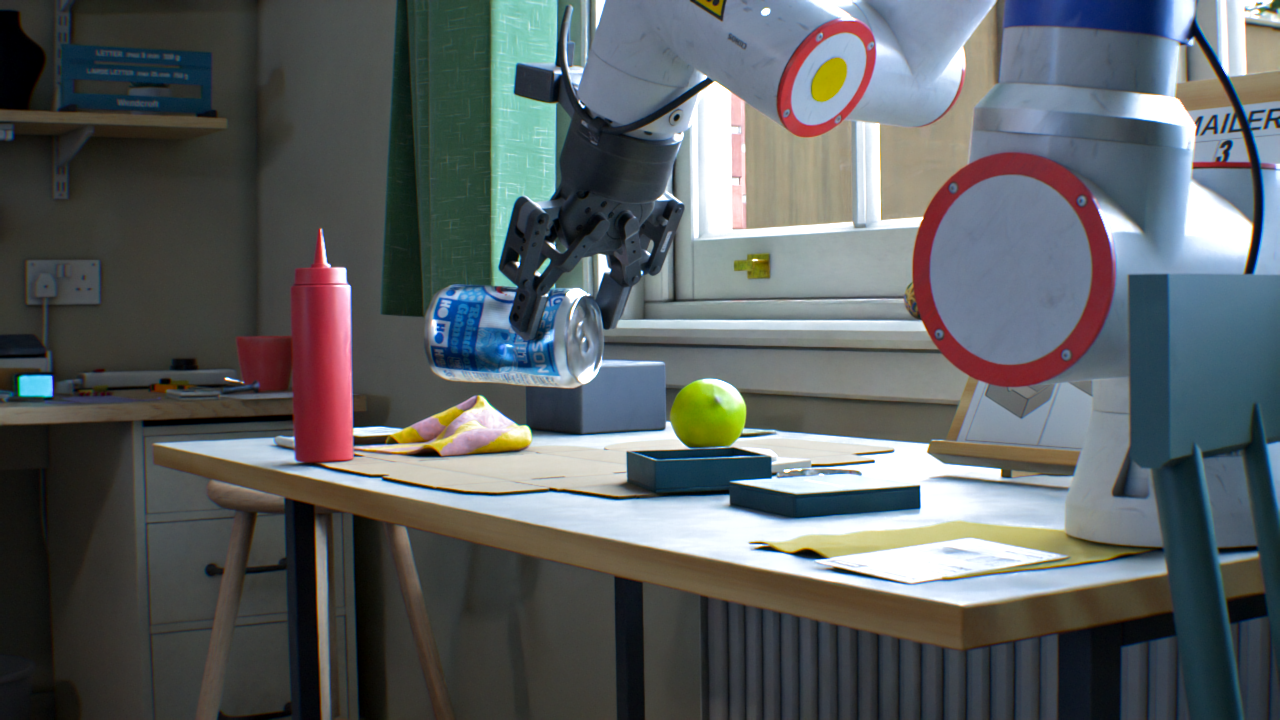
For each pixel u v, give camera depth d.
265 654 2.852
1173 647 1.491
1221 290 0.759
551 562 2.542
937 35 1.117
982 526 1.074
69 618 3.092
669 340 2.223
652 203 1.235
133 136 3.313
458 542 2.782
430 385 2.858
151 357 3.375
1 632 3.186
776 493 1.162
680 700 2.273
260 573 2.851
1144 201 0.858
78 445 3.007
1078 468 1.019
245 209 3.494
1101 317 0.835
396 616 2.977
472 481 1.366
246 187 3.495
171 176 3.404
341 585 2.934
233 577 2.398
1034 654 1.627
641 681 2.045
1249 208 0.965
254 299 3.502
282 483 1.478
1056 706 1.600
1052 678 1.604
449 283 2.349
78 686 3.057
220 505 2.349
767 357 2.092
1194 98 1.385
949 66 1.162
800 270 2.214
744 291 2.310
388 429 1.830
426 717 2.889
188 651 2.775
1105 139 0.851
